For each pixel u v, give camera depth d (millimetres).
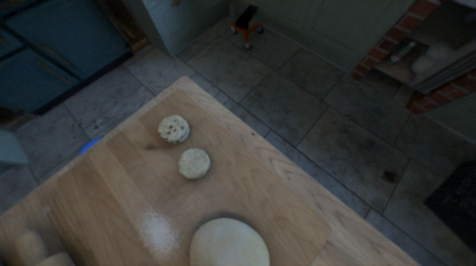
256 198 282
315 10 1172
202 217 272
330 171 1067
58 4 935
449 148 1115
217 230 229
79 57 1157
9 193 1046
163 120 318
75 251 274
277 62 1449
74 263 268
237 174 299
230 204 279
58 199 307
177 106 359
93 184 296
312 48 1461
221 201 281
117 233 265
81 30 1075
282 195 283
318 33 1273
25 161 1101
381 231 930
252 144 344
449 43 998
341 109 1250
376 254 266
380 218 956
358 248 270
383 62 1192
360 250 268
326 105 1265
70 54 1110
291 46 1525
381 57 1113
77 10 1004
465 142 1130
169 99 367
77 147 1162
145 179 298
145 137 331
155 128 339
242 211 275
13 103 1052
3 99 1007
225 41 1566
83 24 1064
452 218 884
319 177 1054
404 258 263
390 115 1222
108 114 1267
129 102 1307
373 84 1338
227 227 233
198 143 324
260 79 1377
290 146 1139
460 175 1002
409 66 1173
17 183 1070
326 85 1341
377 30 1011
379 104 1262
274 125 1205
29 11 878
